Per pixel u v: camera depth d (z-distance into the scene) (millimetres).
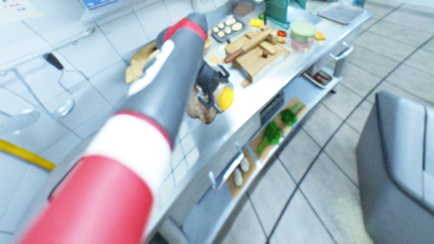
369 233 949
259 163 1018
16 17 729
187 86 237
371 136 896
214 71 530
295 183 1092
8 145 872
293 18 1046
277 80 755
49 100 910
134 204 144
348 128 1255
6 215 855
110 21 910
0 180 860
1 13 707
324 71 1368
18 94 838
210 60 927
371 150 883
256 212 1041
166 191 550
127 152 157
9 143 875
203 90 506
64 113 842
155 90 204
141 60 1004
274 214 1028
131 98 199
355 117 1300
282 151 1199
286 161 1161
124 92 1125
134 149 160
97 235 128
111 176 145
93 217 132
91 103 1033
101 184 142
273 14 1104
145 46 1053
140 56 1006
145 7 982
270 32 848
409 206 690
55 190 751
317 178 1098
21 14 732
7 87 809
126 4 647
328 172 1111
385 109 769
